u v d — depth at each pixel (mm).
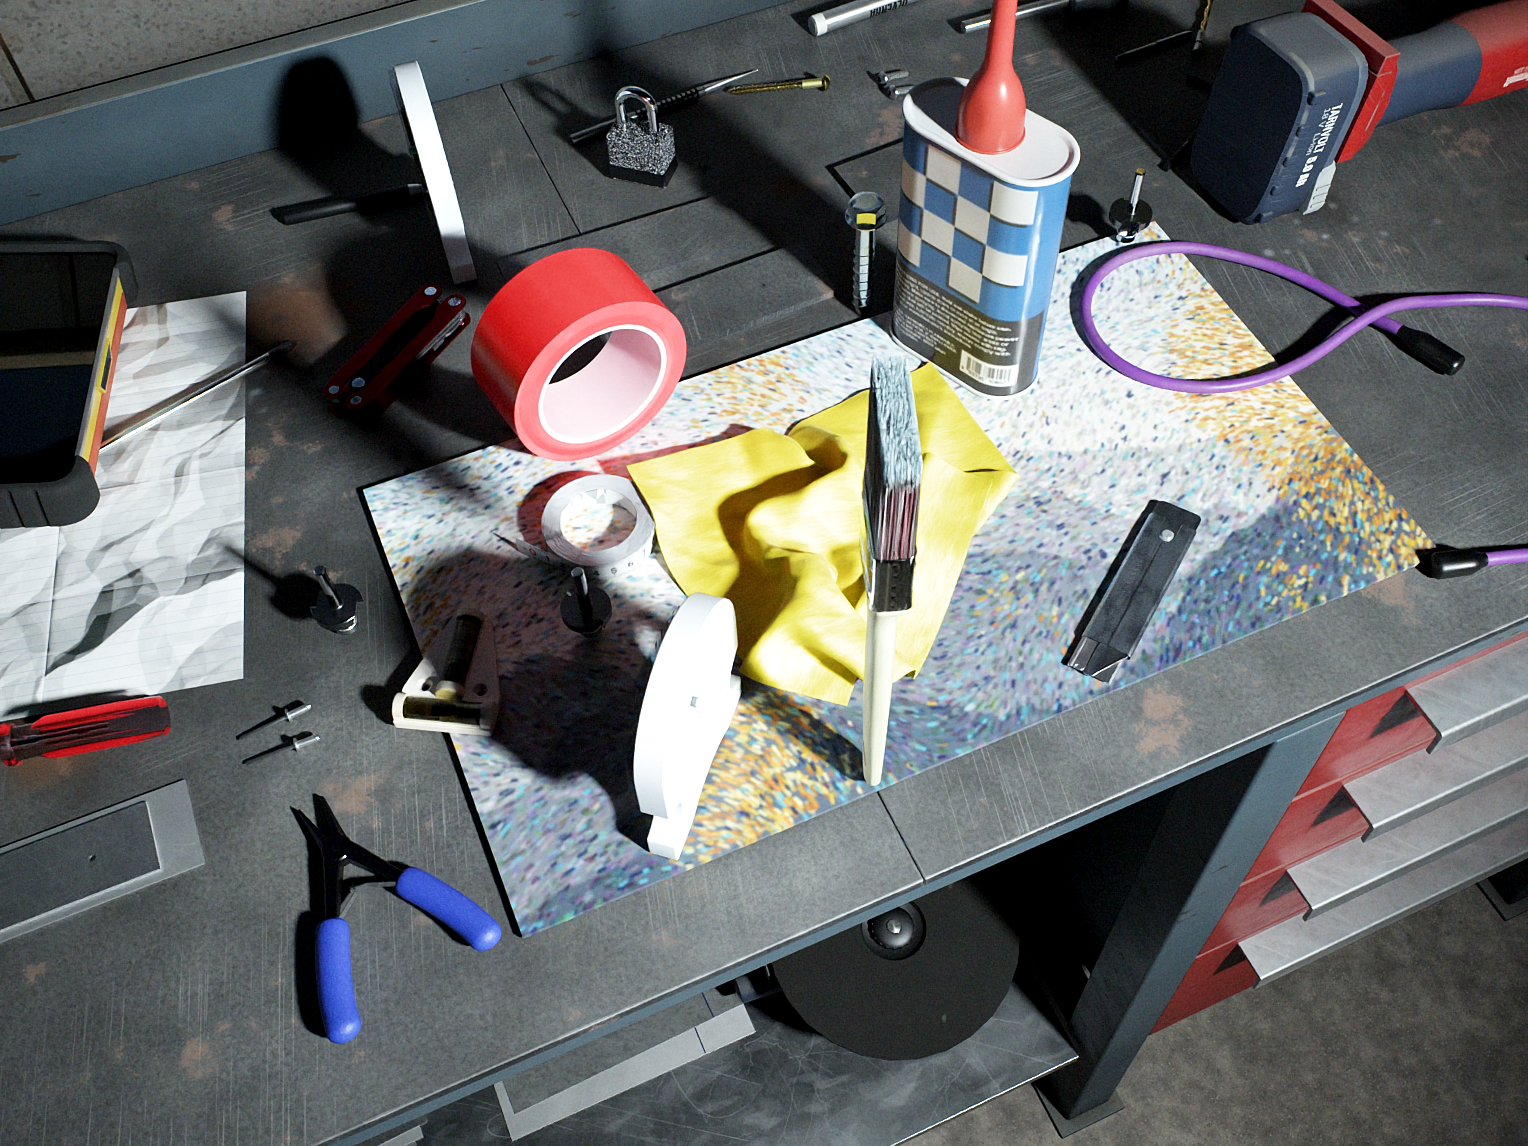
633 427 857
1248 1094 1507
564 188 997
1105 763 744
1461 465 849
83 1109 655
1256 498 832
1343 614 792
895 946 1303
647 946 693
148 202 996
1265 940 1204
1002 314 819
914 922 1322
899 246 847
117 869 717
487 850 722
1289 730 807
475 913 689
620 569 804
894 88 1036
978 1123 1495
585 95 1053
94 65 953
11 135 939
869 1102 1331
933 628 784
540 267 789
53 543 831
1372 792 960
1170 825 987
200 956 694
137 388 897
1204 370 887
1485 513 829
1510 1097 1500
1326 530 818
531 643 785
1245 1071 1520
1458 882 1230
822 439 844
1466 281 933
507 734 754
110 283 906
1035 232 769
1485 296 912
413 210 987
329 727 763
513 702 764
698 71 1066
